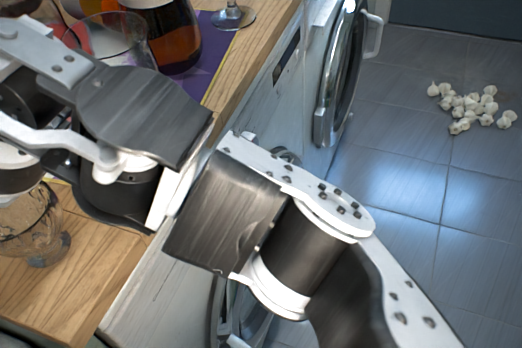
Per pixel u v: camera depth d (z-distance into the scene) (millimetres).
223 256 260
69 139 230
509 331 1314
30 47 233
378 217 1601
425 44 2272
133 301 490
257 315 1031
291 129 998
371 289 221
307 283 264
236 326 783
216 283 787
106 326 455
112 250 438
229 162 240
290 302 270
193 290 664
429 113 1940
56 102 265
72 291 412
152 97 248
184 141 239
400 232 1555
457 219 1576
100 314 417
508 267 1446
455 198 1636
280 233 269
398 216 1599
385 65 2181
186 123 247
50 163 286
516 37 2218
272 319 1380
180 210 269
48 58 234
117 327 472
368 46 2293
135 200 274
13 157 290
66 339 383
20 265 434
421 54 2219
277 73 781
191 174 253
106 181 241
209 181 238
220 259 261
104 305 420
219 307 743
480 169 1717
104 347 475
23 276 425
